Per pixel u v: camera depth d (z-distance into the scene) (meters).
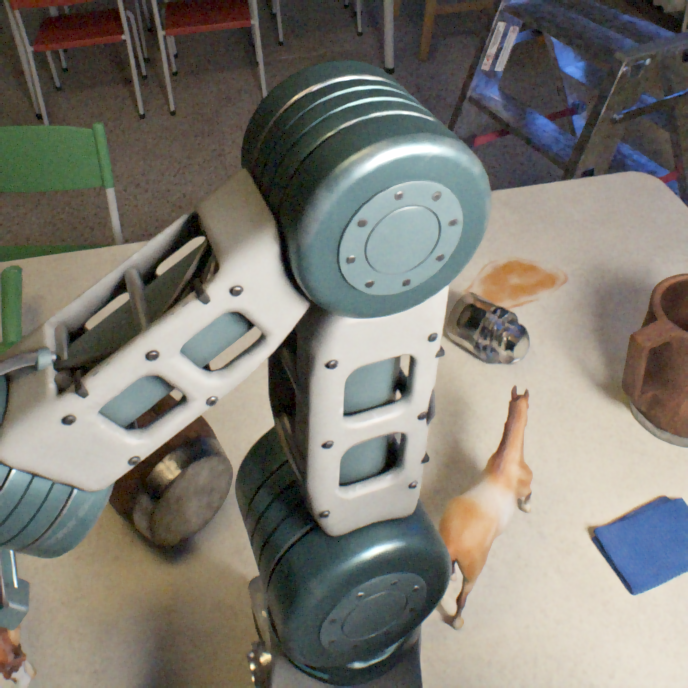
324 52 3.391
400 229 0.316
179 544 0.830
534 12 1.733
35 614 0.777
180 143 2.800
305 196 0.305
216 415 0.974
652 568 0.760
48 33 2.912
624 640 0.717
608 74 1.500
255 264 0.319
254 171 0.358
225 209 0.346
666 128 1.677
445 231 0.326
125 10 3.068
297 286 0.332
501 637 0.727
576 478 0.862
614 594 0.753
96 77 3.342
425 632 0.736
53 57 3.565
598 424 0.921
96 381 0.320
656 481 0.852
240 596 0.778
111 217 1.655
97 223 2.412
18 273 1.117
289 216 0.313
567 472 0.869
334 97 0.336
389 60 3.122
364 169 0.297
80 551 0.831
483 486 0.733
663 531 0.791
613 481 0.856
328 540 0.424
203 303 0.319
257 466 0.483
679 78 1.556
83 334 0.360
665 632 0.720
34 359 0.337
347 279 0.319
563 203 1.299
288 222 0.313
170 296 0.340
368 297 0.331
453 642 0.726
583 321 1.065
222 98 3.083
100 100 3.148
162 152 2.755
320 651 0.438
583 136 1.544
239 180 0.355
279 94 0.357
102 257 1.266
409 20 3.631
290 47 3.464
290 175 0.320
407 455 0.407
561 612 0.742
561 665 0.703
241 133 2.830
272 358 0.437
